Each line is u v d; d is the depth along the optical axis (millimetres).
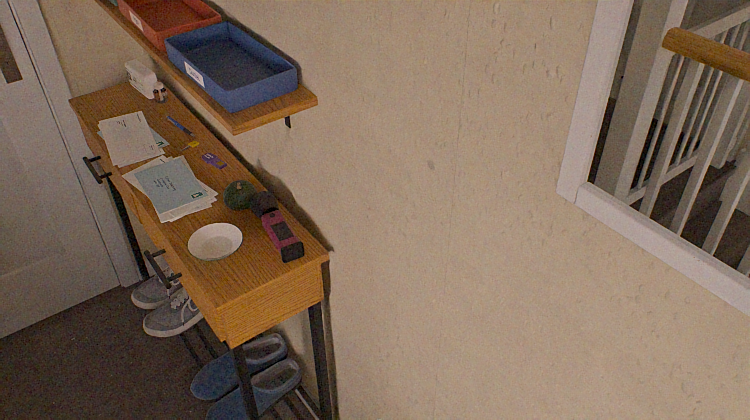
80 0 1716
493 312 867
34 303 2124
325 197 1190
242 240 1223
